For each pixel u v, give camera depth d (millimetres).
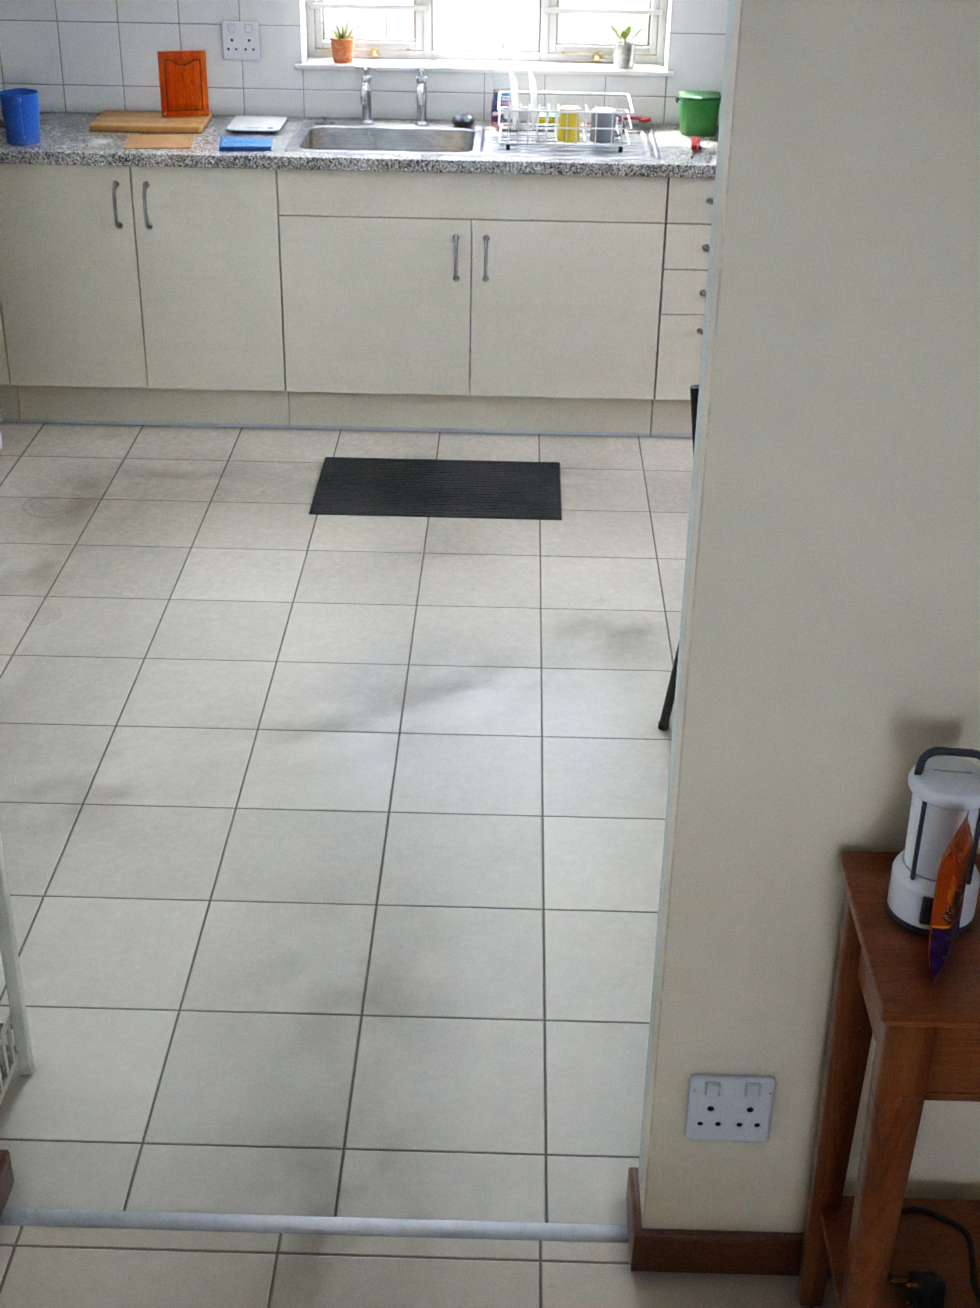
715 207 1907
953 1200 2429
